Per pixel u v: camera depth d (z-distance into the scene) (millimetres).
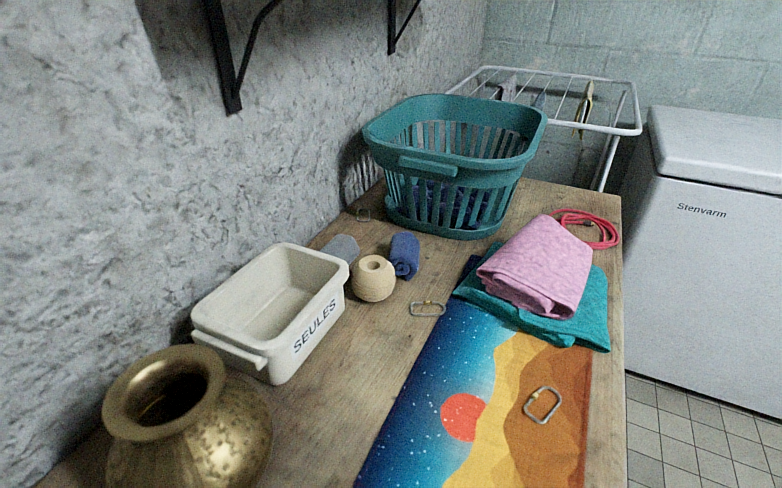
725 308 1208
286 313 649
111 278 466
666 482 1188
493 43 1703
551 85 1692
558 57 1629
